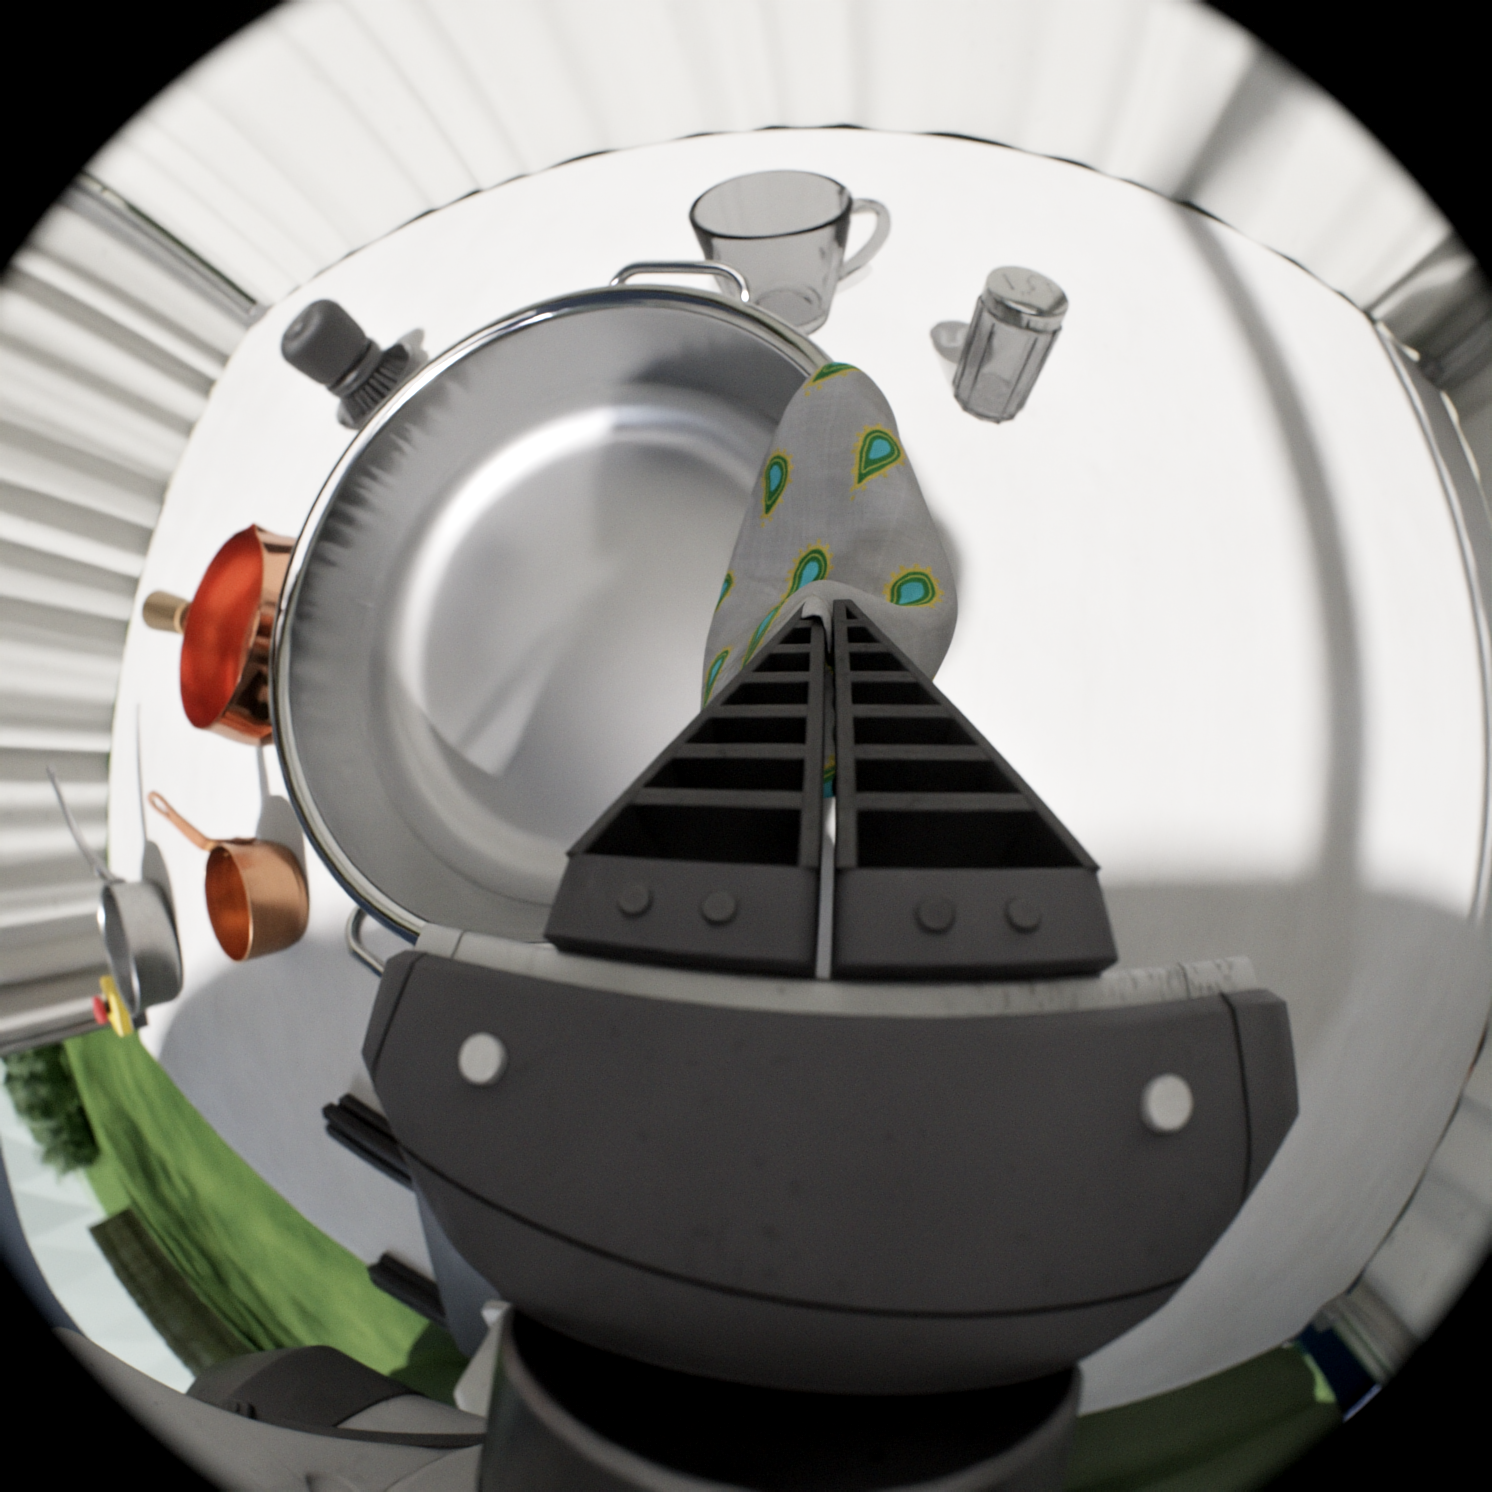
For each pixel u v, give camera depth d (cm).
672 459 23.8
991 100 17.2
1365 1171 13.3
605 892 5.9
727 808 6.7
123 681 37.9
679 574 23.4
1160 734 20.0
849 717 7.6
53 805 28.7
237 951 24.3
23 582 19.2
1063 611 21.1
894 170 23.1
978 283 22.0
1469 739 13.8
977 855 7.0
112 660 36.4
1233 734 19.2
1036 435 21.4
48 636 25.1
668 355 18.9
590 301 16.0
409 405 18.0
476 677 25.1
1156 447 20.1
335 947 27.4
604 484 24.4
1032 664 21.3
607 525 24.2
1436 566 14.6
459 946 6.2
